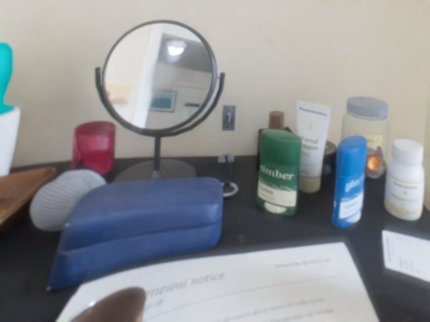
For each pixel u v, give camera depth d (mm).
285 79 673
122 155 627
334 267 367
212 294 330
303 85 680
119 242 359
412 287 361
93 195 389
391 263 385
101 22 608
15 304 357
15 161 600
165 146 640
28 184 489
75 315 307
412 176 457
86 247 354
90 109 613
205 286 338
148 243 366
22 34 588
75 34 601
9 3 582
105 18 608
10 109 520
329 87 690
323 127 516
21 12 586
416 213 461
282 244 402
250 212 459
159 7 623
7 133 516
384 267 379
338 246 397
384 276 368
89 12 603
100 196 387
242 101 660
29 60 592
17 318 346
